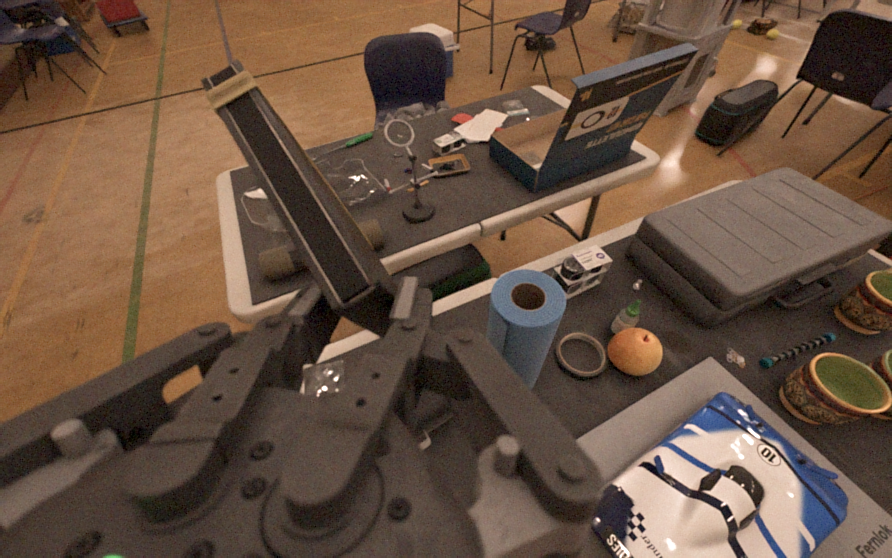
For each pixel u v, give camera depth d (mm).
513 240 1874
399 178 1009
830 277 715
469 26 4102
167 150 2665
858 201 1923
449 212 904
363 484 65
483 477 75
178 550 56
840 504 432
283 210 130
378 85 1766
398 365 89
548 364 629
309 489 57
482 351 102
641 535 415
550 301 439
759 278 589
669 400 567
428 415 519
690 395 570
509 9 4432
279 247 775
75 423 77
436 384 112
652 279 726
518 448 73
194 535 58
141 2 5706
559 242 1847
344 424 71
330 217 127
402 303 130
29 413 80
